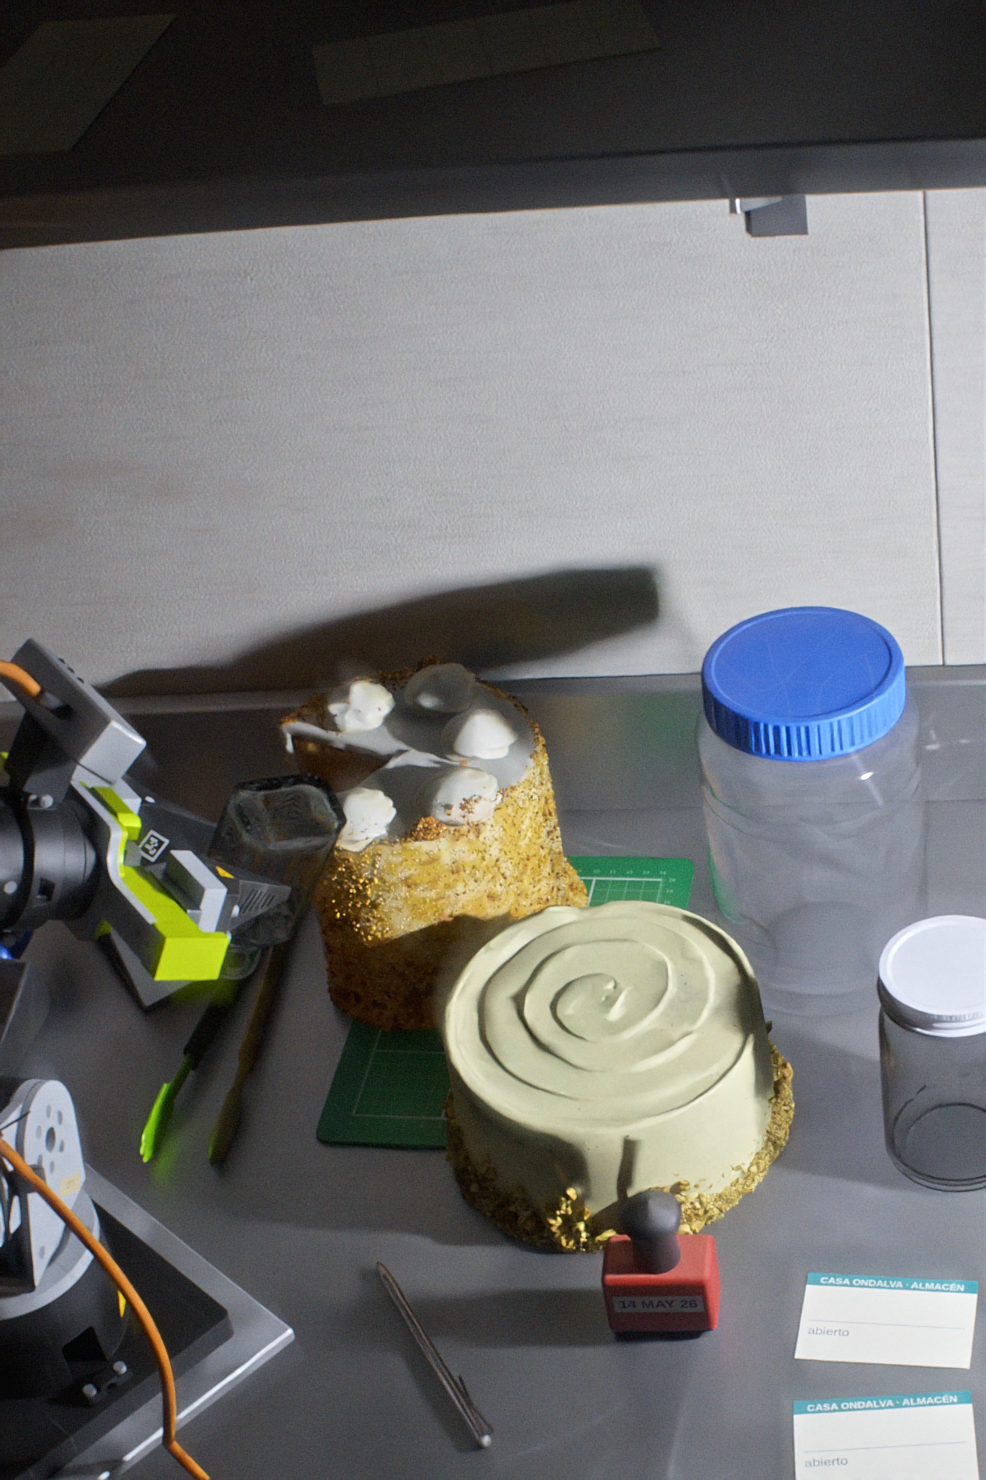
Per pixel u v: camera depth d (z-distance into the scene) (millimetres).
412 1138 1381
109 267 1354
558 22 1127
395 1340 1284
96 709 1107
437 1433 1239
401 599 1499
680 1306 1251
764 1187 1338
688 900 1508
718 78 1068
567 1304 1292
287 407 1411
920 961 1265
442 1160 1372
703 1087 1281
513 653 1522
